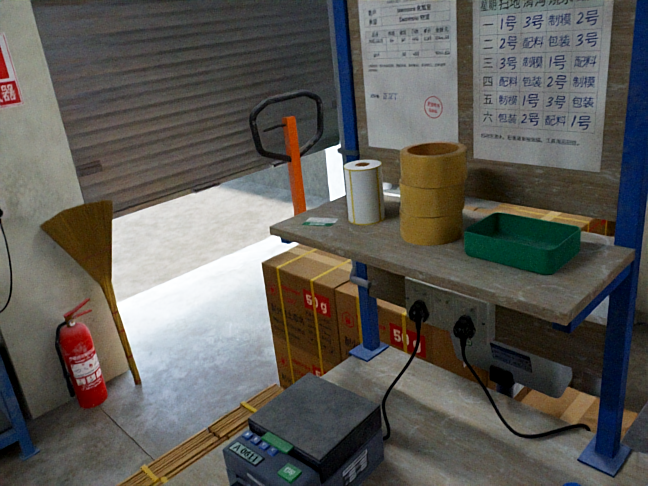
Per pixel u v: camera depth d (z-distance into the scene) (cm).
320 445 88.5
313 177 508.1
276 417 95.8
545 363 109.4
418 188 86.9
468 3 88.2
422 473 97.3
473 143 95.7
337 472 89.8
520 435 102.1
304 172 514.9
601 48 76.4
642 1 70.6
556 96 82.9
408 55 99.2
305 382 104.0
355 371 126.7
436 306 109.0
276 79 362.0
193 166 330.5
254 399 156.0
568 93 81.5
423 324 153.0
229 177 347.3
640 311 269.3
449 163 84.5
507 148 91.3
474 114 93.6
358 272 126.8
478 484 93.8
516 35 84.2
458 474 96.3
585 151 82.5
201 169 334.3
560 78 81.6
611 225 250.9
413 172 86.4
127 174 303.4
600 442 95.8
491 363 122.0
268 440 90.9
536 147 87.7
